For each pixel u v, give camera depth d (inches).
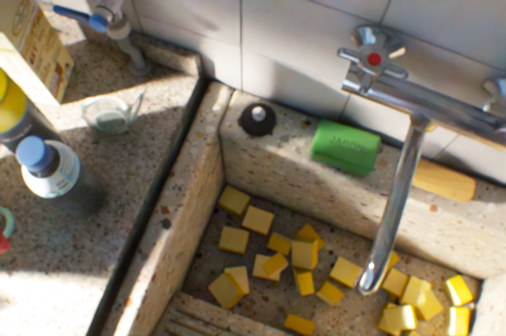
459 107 20.85
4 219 28.87
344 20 21.84
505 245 30.80
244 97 31.78
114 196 29.29
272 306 40.06
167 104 30.77
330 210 38.02
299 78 28.09
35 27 25.67
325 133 29.79
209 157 32.05
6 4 22.93
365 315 39.91
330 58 25.06
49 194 23.29
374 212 34.54
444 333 39.55
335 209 37.30
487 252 33.40
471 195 28.91
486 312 37.33
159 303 33.23
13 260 28.26
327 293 38.42
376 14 20.64
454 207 30.09
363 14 20.96
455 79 22.62
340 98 28.46
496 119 20.75
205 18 25.84
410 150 22.57
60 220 28.89
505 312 34.24
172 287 35.90
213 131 31.24
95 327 28.69
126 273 29.08
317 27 23.06
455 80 22.69
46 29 26.89
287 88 29.70
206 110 31.54
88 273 28.14
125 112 30.62
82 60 31.52
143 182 29.52
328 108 30.13
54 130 27.30
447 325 39.56
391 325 37.77
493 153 27.39
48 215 28.96
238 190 41.45
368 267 21.15
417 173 29.22
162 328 35.21
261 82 30.21
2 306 27.58
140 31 29.73
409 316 37.22
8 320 27.38
